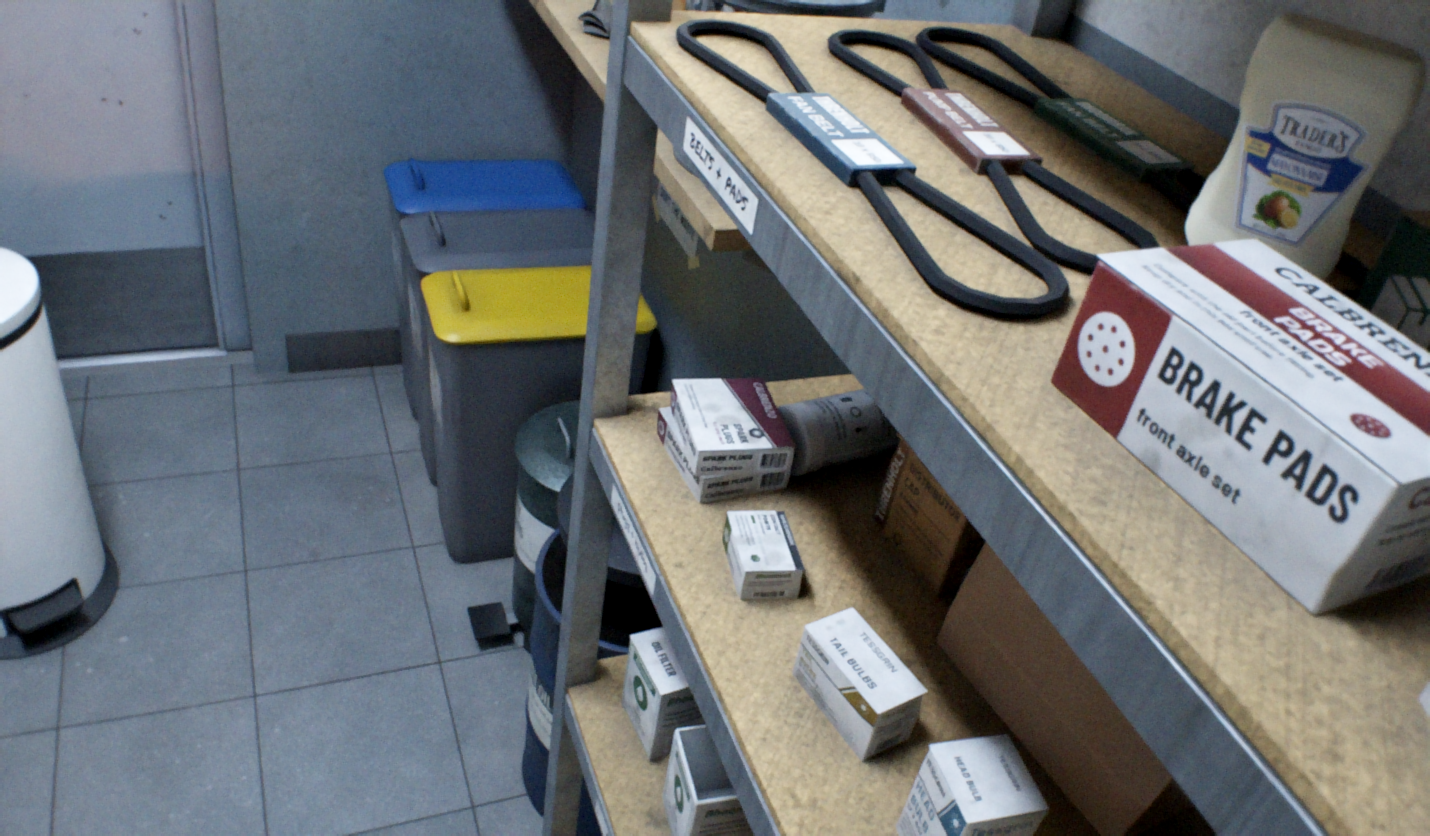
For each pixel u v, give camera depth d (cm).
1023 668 77.0
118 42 206.6
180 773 165.7
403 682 186.3
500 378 185.2
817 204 58.8
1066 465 42.6
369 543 211.2
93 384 236.1
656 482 94.5
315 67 213.0
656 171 117.5
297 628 192.0
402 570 206.8
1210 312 41.3
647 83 76.9
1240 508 39.6
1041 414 45.3
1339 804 31.0
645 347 192.3
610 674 125.4
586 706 121.3
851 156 61.9
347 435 235.9
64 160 215.7
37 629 180.6
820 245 56.1
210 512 211.2
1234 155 49.7
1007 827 63.1
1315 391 37.6
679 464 95.8
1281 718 33.5
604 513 108.5
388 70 218.6
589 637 119.1
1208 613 36.9
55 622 182.4
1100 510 40.6
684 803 104.5
